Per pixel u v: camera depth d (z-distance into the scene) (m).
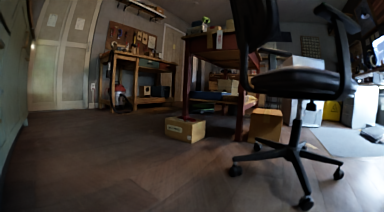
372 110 0.764
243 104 0.979
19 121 0.422
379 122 0.632
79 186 0.353
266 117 0.899
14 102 0.360
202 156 0.763
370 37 0.702
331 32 2.004
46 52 1.260
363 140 0.590
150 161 0.665
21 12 0.232
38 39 1.086
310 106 0.501
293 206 0.298
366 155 0.371
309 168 0.506
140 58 2.096
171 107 2.739
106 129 1.082
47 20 1.126
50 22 1.183
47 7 1.041
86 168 0.482
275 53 0.757
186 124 0.970
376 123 0.703
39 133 0.656
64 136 0.751
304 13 2.219
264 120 0.907
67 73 1.608
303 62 1.279
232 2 0.650
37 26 1.005
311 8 1.913
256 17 0.395
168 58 3.513
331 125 1.297
